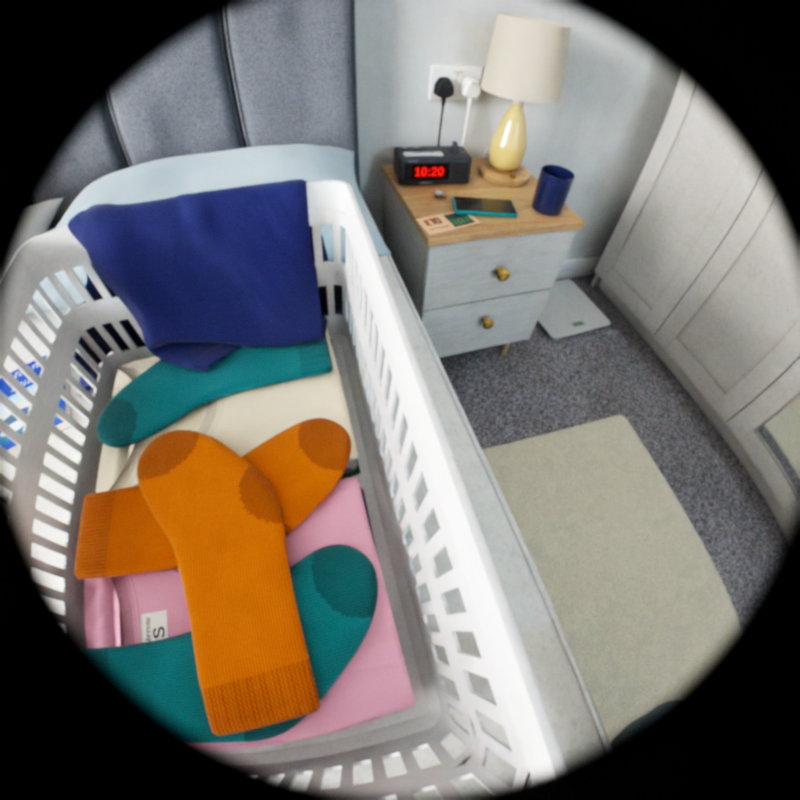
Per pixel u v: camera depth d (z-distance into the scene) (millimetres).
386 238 1149
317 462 344
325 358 419
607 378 1296
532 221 844
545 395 1238
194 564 273
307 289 417
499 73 748
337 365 467
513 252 887
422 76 858
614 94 1010
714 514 1001
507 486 1034
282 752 254
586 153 1164
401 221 956
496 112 983
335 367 434
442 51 820
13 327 289
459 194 904
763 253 868
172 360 392
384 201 1075
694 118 932
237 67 667
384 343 294
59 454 326
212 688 224
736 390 1041
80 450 359
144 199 570
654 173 1140
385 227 1131
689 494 1039
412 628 320
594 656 781
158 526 298
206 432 371
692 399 1258
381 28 745
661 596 860
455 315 1007
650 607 845
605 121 1082
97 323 407
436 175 907
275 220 373
